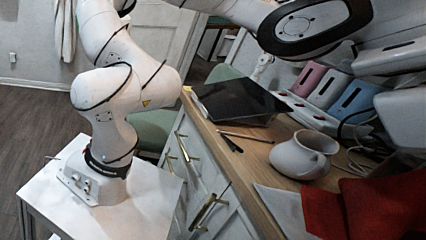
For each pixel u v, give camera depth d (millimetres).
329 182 456
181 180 666
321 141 445
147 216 563
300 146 437
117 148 494
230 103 663
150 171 698
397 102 252
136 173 690
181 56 2098
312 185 449
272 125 639
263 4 433
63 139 1903
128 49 464
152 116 1395
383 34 278
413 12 259
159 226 539
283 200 413
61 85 2745
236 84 735
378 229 306
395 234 304
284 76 899
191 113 737
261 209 403
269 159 493
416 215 301
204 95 748
